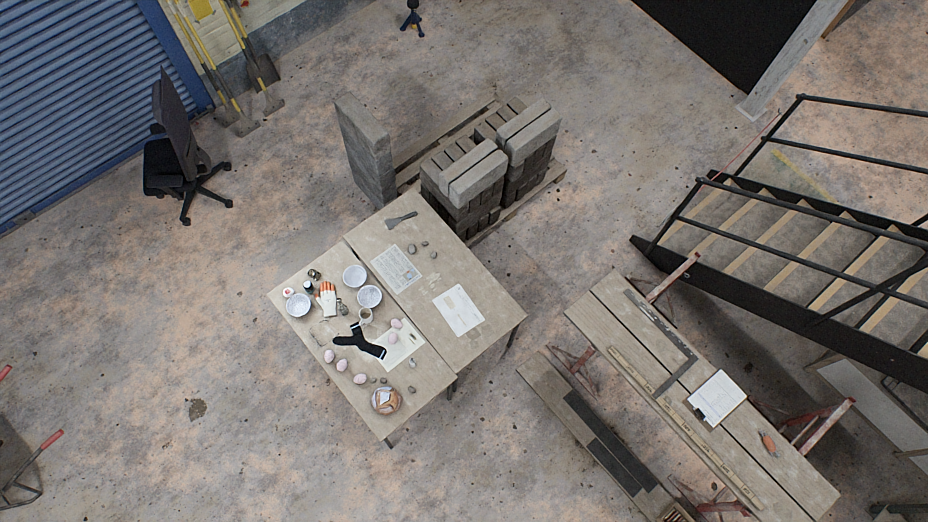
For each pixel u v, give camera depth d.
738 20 5.142
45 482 4.190
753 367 4.611
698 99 5.524
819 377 4.523
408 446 4.336
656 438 4.398
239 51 5.053
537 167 4.656
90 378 4.461
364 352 3.816
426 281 4.003
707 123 5.429
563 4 5.906
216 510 4.150
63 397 4.405
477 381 4.521
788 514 3.439
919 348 3.412
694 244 4.783
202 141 5.234
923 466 4.213
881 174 5.274
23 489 4.170
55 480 4.196
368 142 4.065
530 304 4.755
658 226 5.035
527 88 5.524
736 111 5.485
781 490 3.486
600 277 4.854
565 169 5.048
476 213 4.476
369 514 4.163
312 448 4.315
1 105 4.089
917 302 3.080
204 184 5.079
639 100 5.504
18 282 4.722
